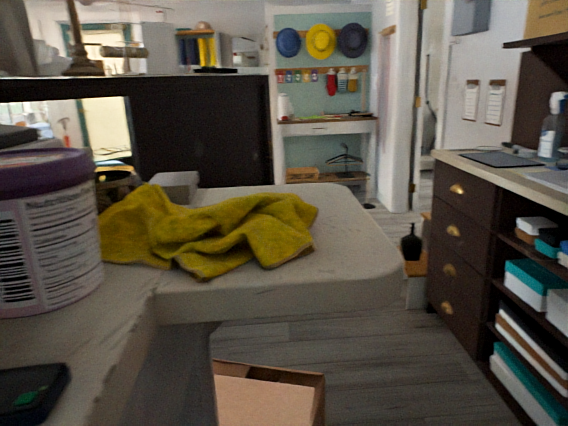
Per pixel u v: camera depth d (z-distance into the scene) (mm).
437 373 1831
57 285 321
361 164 4824
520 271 1453
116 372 261
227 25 5280
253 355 1993
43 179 293
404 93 3639
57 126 5491
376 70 4308
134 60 3558
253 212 454
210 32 5079
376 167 4499
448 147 2724
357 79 4546
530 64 1845
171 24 2112
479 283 1661
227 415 1217
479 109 2311
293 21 4322
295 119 4351
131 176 487
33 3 5043
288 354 1990
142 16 5179
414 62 3565
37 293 314
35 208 295
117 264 406
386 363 1905
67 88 1499
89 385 243
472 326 1741
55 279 319
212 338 2138
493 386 1734
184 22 5234
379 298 371
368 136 4749
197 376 690
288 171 4672
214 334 2171
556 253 1312
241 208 431
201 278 356
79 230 327
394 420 1590
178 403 470
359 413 1629
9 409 212
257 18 5281
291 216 439
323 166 4818
